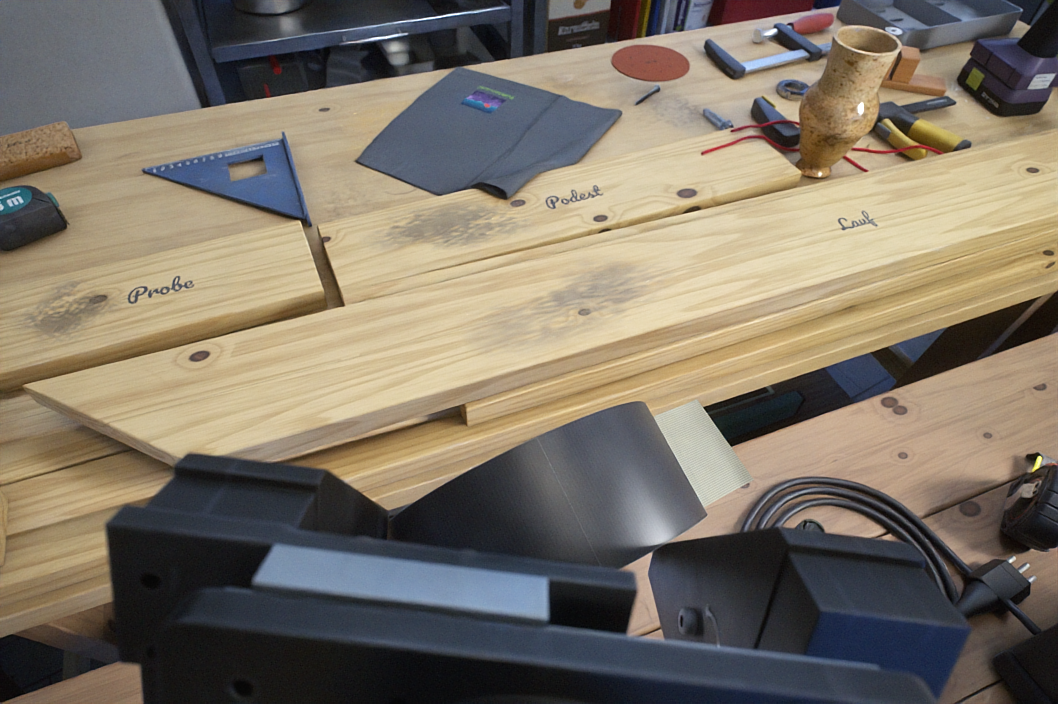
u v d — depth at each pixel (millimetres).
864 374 1679
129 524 95
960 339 984
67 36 1671
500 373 532
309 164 852
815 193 700
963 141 877
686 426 290
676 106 968
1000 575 525
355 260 695
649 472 197
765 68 1051
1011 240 693
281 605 85
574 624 99
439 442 551
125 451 543
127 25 1701
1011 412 655
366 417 508
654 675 82
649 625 513
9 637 1221
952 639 105
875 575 113
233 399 509
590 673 82
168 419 496
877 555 116
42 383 515
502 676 82
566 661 82
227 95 2227
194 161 838
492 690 83
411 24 1947
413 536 195
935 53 1099
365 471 532
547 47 2260
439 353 544
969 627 104
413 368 533
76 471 526
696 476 277
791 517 575
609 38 2421
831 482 593
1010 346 1083
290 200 783
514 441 579
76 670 922
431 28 1977
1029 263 716
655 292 597
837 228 662
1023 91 940
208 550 96
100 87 1782
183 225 767
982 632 515
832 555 116
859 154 896
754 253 635
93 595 497
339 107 944
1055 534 519
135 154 857
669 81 1016
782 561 117
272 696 84
